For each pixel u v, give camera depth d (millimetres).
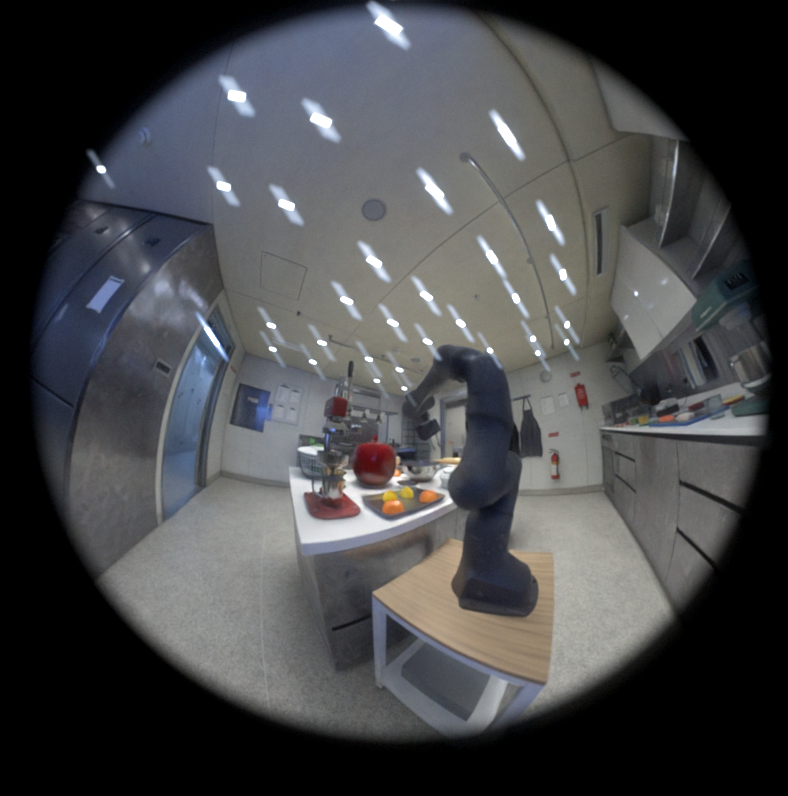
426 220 651
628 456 367
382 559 277
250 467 1605
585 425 1244
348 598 158
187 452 1165
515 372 2415
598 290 644
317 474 704
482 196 460
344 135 199
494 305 1213
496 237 667
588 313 908
